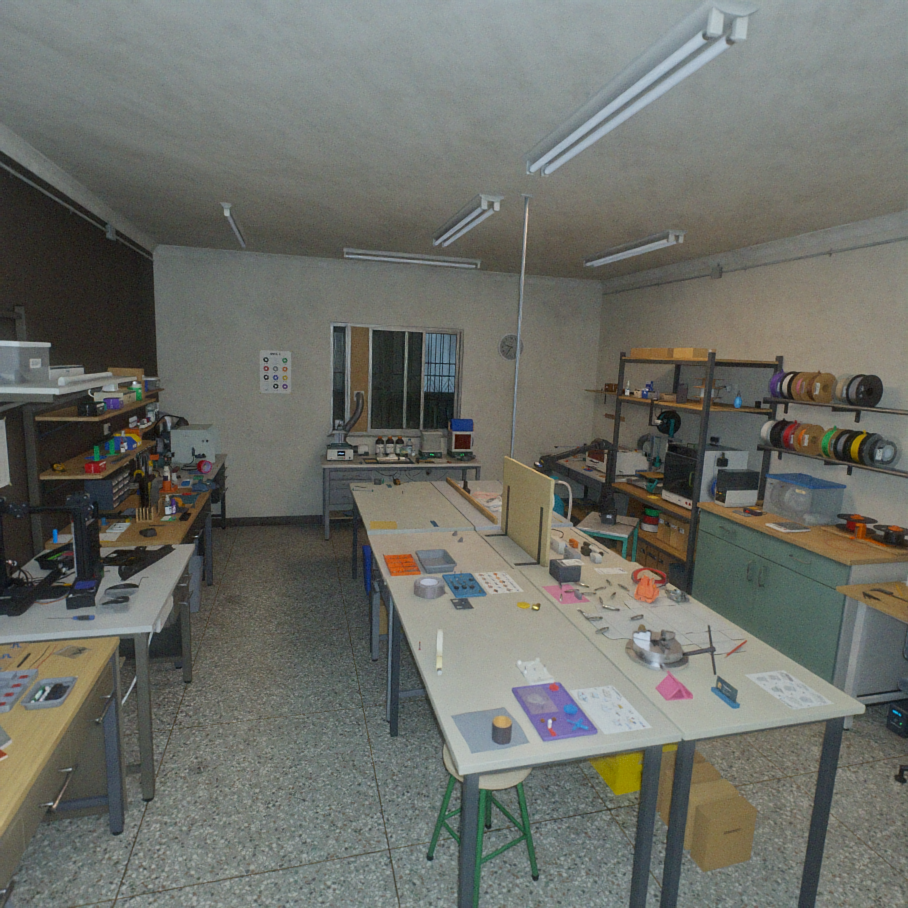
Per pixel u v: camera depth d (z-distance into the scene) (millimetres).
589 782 2529
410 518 3685
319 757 2617
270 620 3922
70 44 1798
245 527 5941
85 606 2288
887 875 2121
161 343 5493
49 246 3121
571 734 1595
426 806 2357
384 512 3800
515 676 1896
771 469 4232
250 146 2638
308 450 6008
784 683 1919
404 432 6263
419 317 6077
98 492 3637
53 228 3173
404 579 2678
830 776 1868
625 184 2971
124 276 4476
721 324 4727
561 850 2172
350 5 1537
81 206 3587
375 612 3401
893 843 2267
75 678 1773
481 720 1657
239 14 1599
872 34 1572
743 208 3325
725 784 2252
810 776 2623
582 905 1955
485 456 6522
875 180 2753
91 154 2842
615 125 2055
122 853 2082
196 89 2077
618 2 1478
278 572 4774
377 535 3377
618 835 2251
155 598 2417
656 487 4868
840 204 3168
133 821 2224
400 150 2611
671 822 1756
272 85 2021
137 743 2660
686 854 2177
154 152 2774
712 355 3956
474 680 1863
